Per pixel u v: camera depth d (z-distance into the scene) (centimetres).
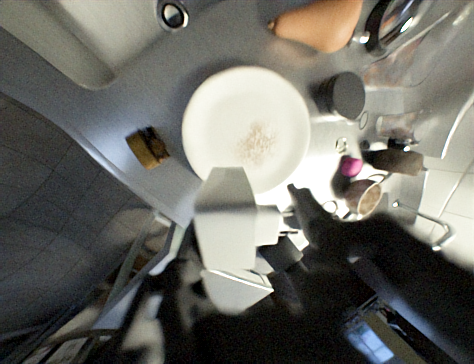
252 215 6.8
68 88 12.0
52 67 11.2
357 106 20.1
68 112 12.8
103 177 87.2
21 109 58.2
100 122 14.7
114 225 103.2
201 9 26.7
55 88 11.7
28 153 65.0
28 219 78.3
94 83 16.3
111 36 24.3
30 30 12.8
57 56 13.0
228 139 19.7
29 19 14.4
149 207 106.6
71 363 128.5
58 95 12.0
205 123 17.9
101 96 13.5
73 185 80.9
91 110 13.7
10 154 63.5
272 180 23.9
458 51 18.4
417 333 115.8
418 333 115.6
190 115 16.4
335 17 12.1
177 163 20.1
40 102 11.8
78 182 81.7
